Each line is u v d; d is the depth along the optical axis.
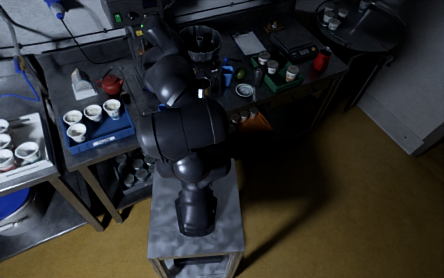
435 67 2.013
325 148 2.365
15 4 1.316
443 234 2.004
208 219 1.138
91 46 1.527
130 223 1.880
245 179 2.135
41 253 1.745
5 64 1.409
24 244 1.549
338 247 1.886
